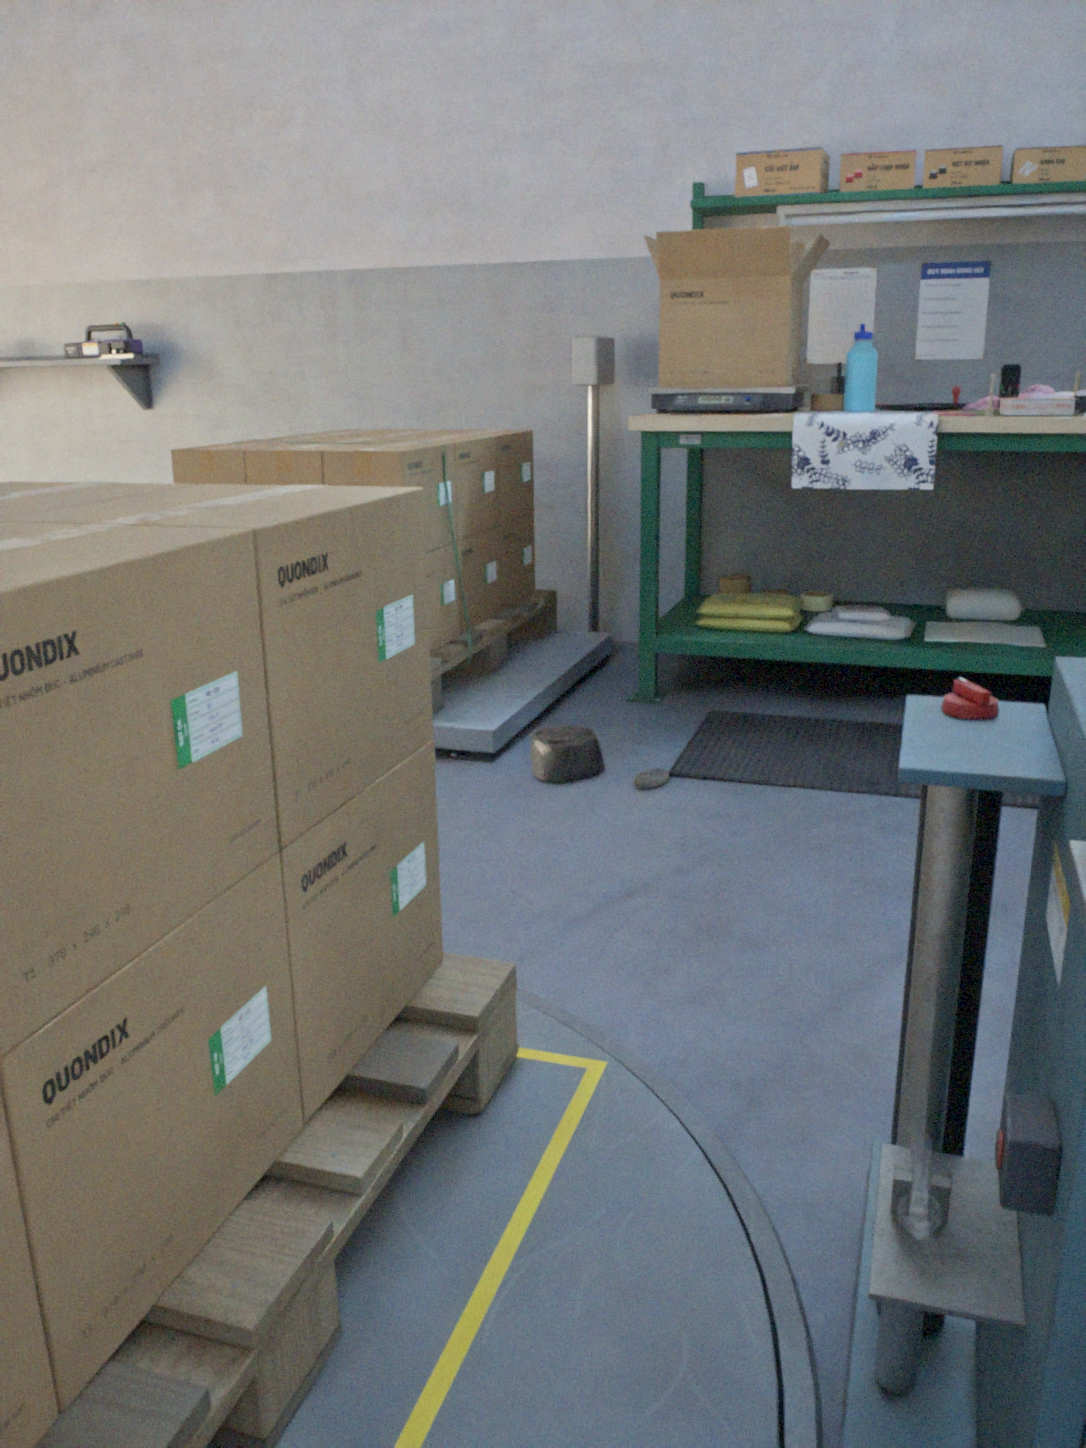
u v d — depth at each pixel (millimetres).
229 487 1453
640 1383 1103
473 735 3092
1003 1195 699
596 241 4091
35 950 838
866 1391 1042
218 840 1054
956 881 893
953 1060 1011
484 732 3079
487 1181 1384
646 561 3553
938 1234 845
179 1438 893
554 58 3964
